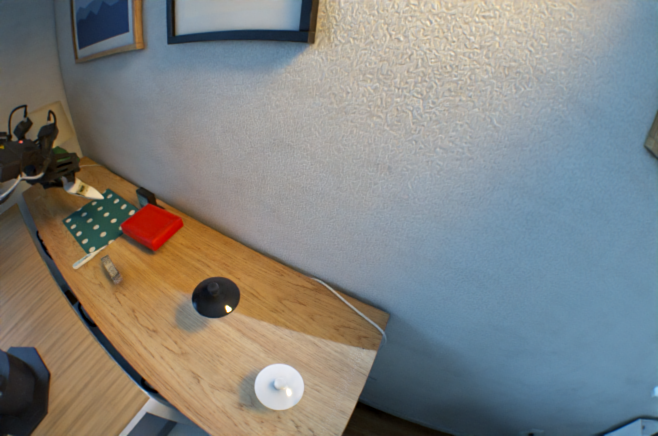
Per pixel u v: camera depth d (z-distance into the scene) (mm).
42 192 764
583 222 238
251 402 376
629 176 157
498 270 367
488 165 295
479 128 276
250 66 386
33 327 337
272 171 502
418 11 227
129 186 841
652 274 158
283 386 323
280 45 341
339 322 523
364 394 965
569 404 402
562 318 325
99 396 291
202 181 637
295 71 358
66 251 562
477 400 613
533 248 310
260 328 496
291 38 306
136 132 676
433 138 318
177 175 683
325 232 525
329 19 285
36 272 443
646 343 179
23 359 271
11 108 607
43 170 330
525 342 405
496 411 602
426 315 515
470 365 535
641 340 191
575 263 271
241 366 428
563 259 283
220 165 567
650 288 164
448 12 210
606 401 299
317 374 430
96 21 461
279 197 533
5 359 208
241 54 379
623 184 169
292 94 385
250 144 489
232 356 441
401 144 348
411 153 348
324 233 528
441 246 406
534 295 345
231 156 533
